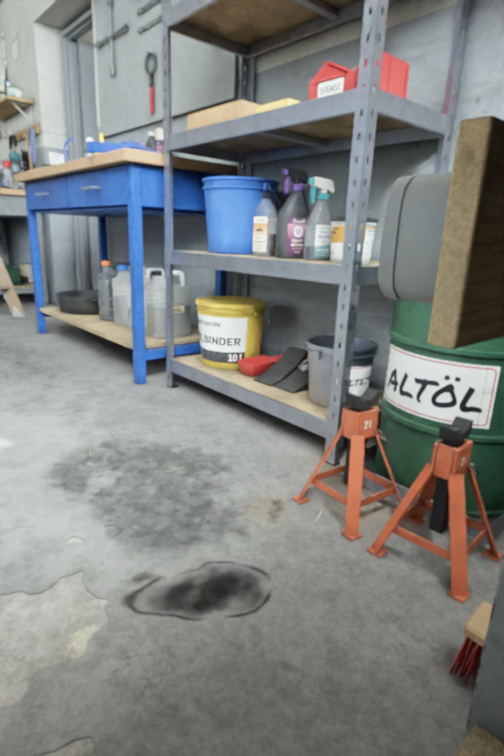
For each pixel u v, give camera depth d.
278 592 0.851
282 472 1.289
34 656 0.707
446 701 0.660
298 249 1.485
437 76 1.341
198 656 0.715
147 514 1.072
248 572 0.899
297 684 0.676
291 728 0.615
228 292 2.217
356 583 0.881
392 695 0.666
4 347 2.523
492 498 1.091
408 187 0.263
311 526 1.051
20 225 4.395
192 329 2.360
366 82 1.071
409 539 0.929
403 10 1.383
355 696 0.662
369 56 1.055
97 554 0.933
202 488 1.191
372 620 0.796
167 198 1.756
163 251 2.591
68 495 1.137
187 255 1.720
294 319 1.919
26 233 4.304
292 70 1.726
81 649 0.722
